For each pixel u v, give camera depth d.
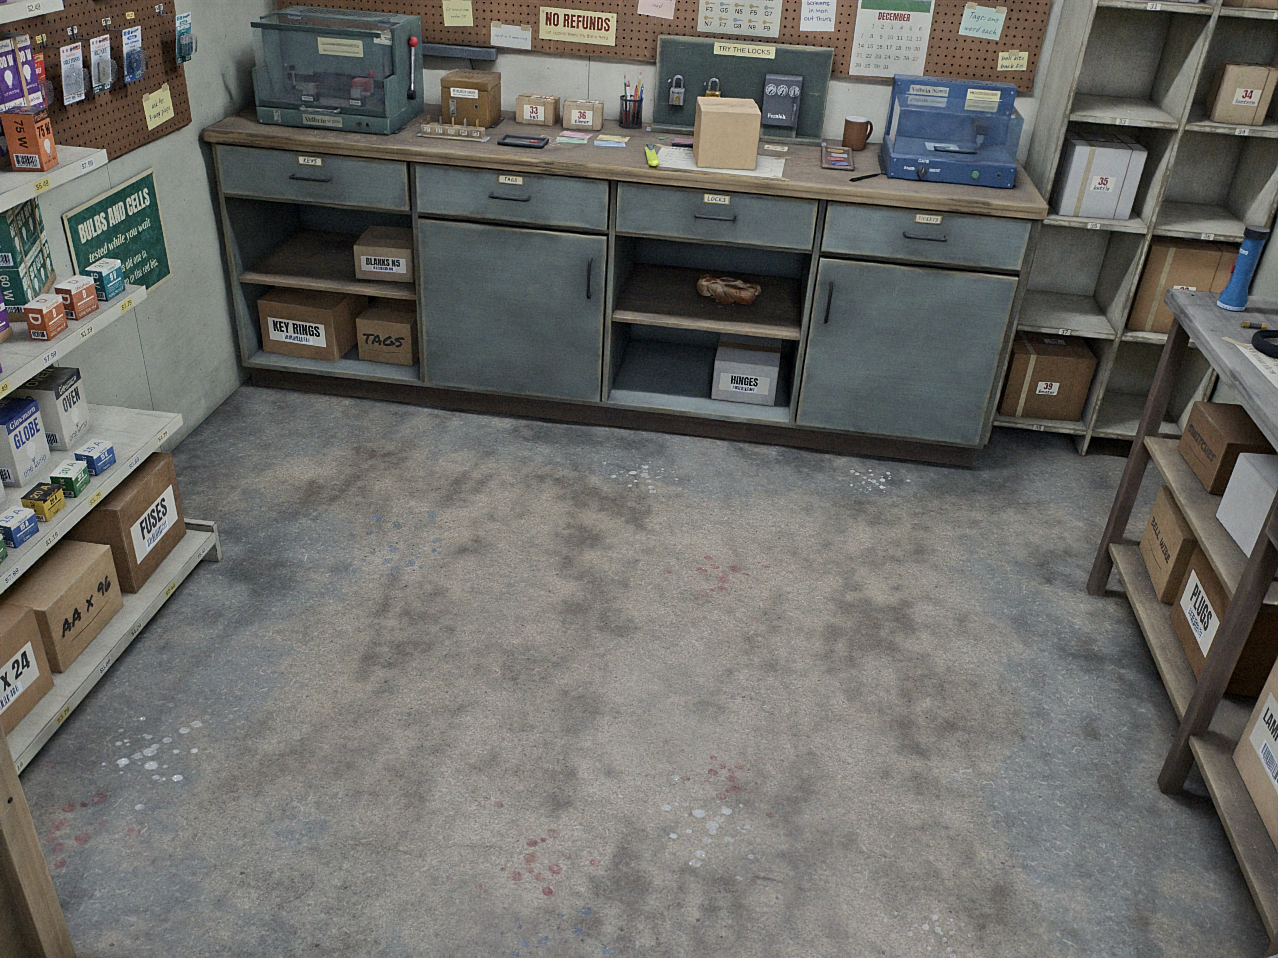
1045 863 2.288
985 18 3.523
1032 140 3.665
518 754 2.472
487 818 2.309
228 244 3.661
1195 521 2.504
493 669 2.714
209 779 2.359
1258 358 2.361
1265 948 2.138
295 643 2.757
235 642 2.748
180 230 3.428
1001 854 2.302
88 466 2.511
